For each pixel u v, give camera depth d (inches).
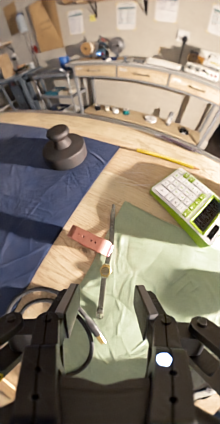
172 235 8.03
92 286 7.08
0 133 14.08
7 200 9.36
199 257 7.34
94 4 16.14
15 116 16.42
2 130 14.38
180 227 8.24
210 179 9.72
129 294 6.81
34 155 11.21
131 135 12.05
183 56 27.17
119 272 7.34
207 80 24.40
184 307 6.23
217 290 6.37
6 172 10.65
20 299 6.70
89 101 65.87
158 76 30.19
